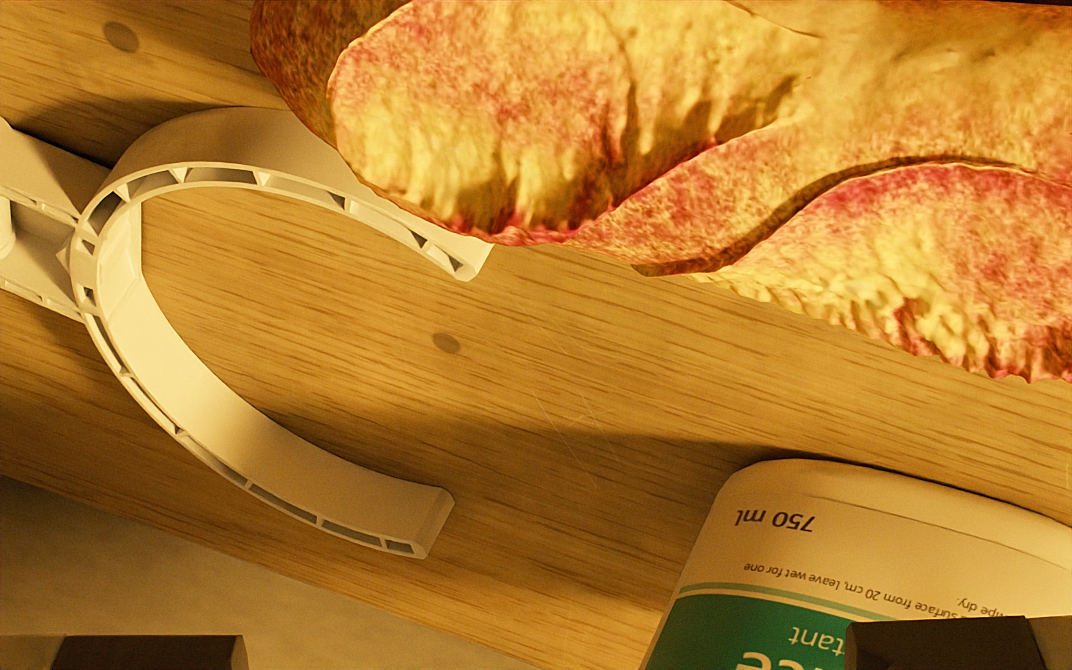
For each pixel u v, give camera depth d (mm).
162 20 560
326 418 655
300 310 623
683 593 568
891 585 551
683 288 557
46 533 755
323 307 618
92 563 749
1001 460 557
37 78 595
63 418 711
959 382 543
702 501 615
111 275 623
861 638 135
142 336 643
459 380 618
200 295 636
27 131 613
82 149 609
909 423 560
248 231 607
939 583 550
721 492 590
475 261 551
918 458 568
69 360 686
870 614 547
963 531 559
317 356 635
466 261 550
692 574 571
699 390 582
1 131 609
